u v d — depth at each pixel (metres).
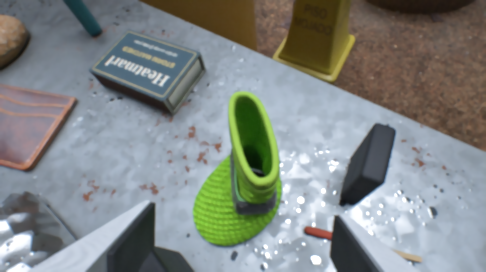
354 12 1.371
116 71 0.227
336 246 0.095
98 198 0.197
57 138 0.227
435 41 1.224
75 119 0.236
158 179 0.200
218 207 0.161
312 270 0.161
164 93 0.210
